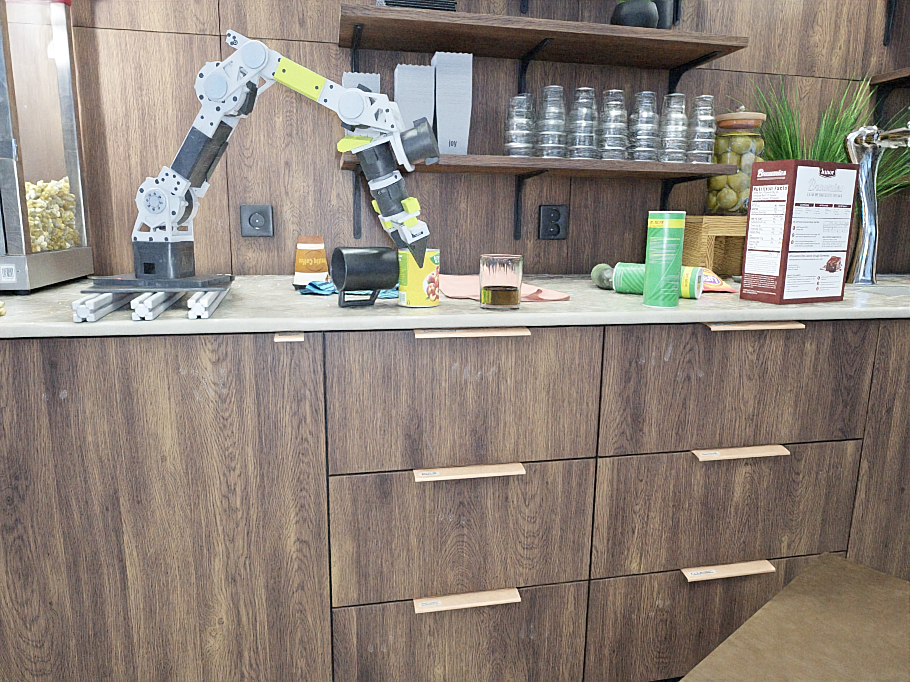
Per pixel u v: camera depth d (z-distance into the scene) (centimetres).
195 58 158.9
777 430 127.3
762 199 128.1
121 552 105.0
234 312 106.5
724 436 125.0
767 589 134.6
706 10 183.6
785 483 130.3
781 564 134.1
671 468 123.9
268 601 111.9
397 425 110.6
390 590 116.4
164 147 161.3
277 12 160.7
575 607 125.4
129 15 154.2
